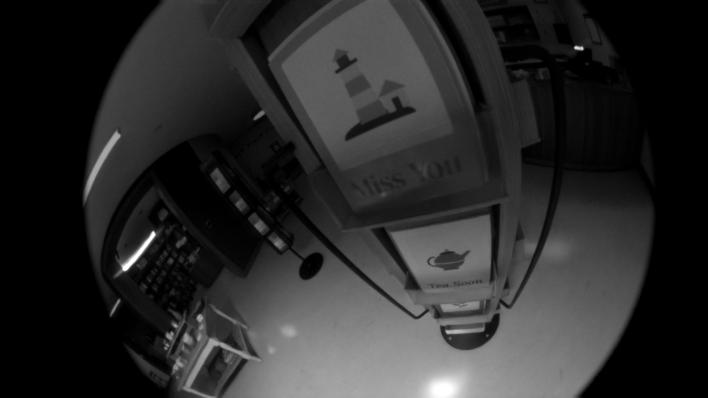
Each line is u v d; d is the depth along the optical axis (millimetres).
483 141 122
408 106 111
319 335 1260
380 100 114
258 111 4540
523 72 988
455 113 103
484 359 599
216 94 1890
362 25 82
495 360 553
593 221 600
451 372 640
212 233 2354
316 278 1865
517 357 478
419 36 79
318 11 81
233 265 2538
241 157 6265
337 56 101
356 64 102
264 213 1530
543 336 459
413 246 234
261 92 134
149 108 640
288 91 126
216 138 3367
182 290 3241
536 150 1241
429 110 108
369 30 84
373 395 688
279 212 4033
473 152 114
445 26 111
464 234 196
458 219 190
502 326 694
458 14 63
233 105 2902
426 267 254
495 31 1690
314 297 1653
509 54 68
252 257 2997
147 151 1043
